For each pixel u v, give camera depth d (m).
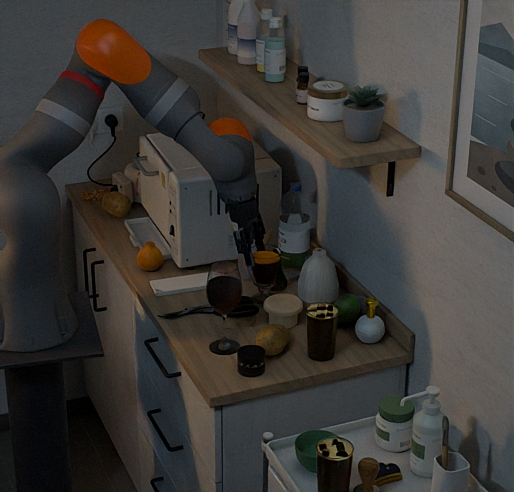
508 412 2.434
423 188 2.617
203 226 3.115
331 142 2.606
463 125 2.396
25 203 2.683
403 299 2.796
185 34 3.670
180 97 2.804
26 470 3.041
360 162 2.543
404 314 2.804
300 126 2.700
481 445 2.561
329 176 3.079
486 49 2.272
